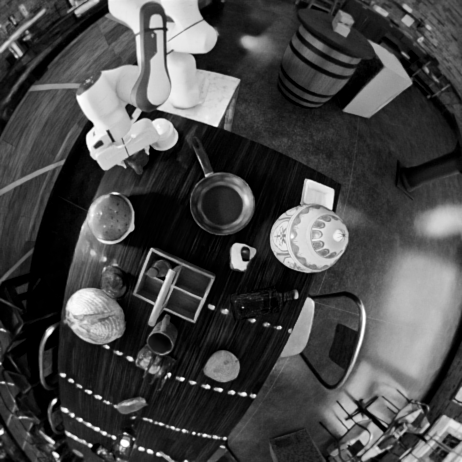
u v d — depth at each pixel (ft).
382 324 5.481
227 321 2.070
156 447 1.759
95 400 1.755
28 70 1.434
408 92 6.908
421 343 5.729
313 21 2.645
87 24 1.768
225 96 2.474
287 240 1.537
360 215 5.615
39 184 3.773
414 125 6.560
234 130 5.369
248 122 5.436
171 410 1.888
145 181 2.086
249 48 5.750
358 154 5.802
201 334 2.030
